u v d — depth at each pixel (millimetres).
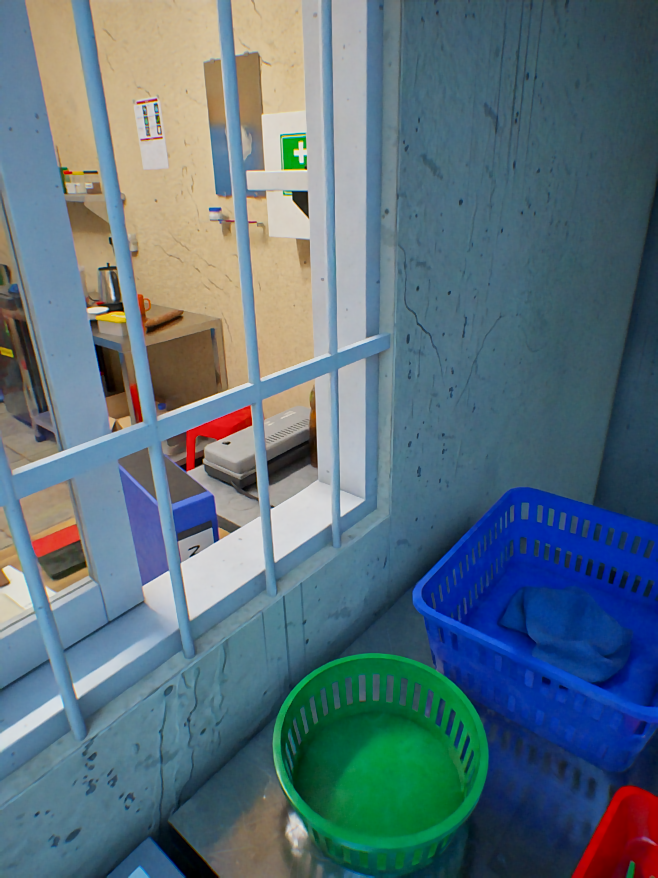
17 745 490
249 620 654
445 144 711
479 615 859
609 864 543
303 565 742
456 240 790
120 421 2931
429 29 630
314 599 745
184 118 2537
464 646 685
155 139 2703
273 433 1513
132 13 2526
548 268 1075
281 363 2666
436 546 1004
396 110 633
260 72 2194
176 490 786
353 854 531
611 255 1360
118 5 2566
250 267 530
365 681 701
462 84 706
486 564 882
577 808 603
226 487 1426
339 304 736
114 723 537
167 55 2476
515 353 1057
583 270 1232
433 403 860
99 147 402
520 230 940
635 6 1076
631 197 1364
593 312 1365
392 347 745
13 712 514
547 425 1314
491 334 956
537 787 624
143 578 923
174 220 2816
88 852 552
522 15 773
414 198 689
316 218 714
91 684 540
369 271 698
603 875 534
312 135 677
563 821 591
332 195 589
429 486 922
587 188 1125
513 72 793
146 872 557
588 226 1186
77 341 504
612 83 1086
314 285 752
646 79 1230
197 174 2603
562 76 914
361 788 625
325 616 777
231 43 456
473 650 678
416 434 844
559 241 1083
